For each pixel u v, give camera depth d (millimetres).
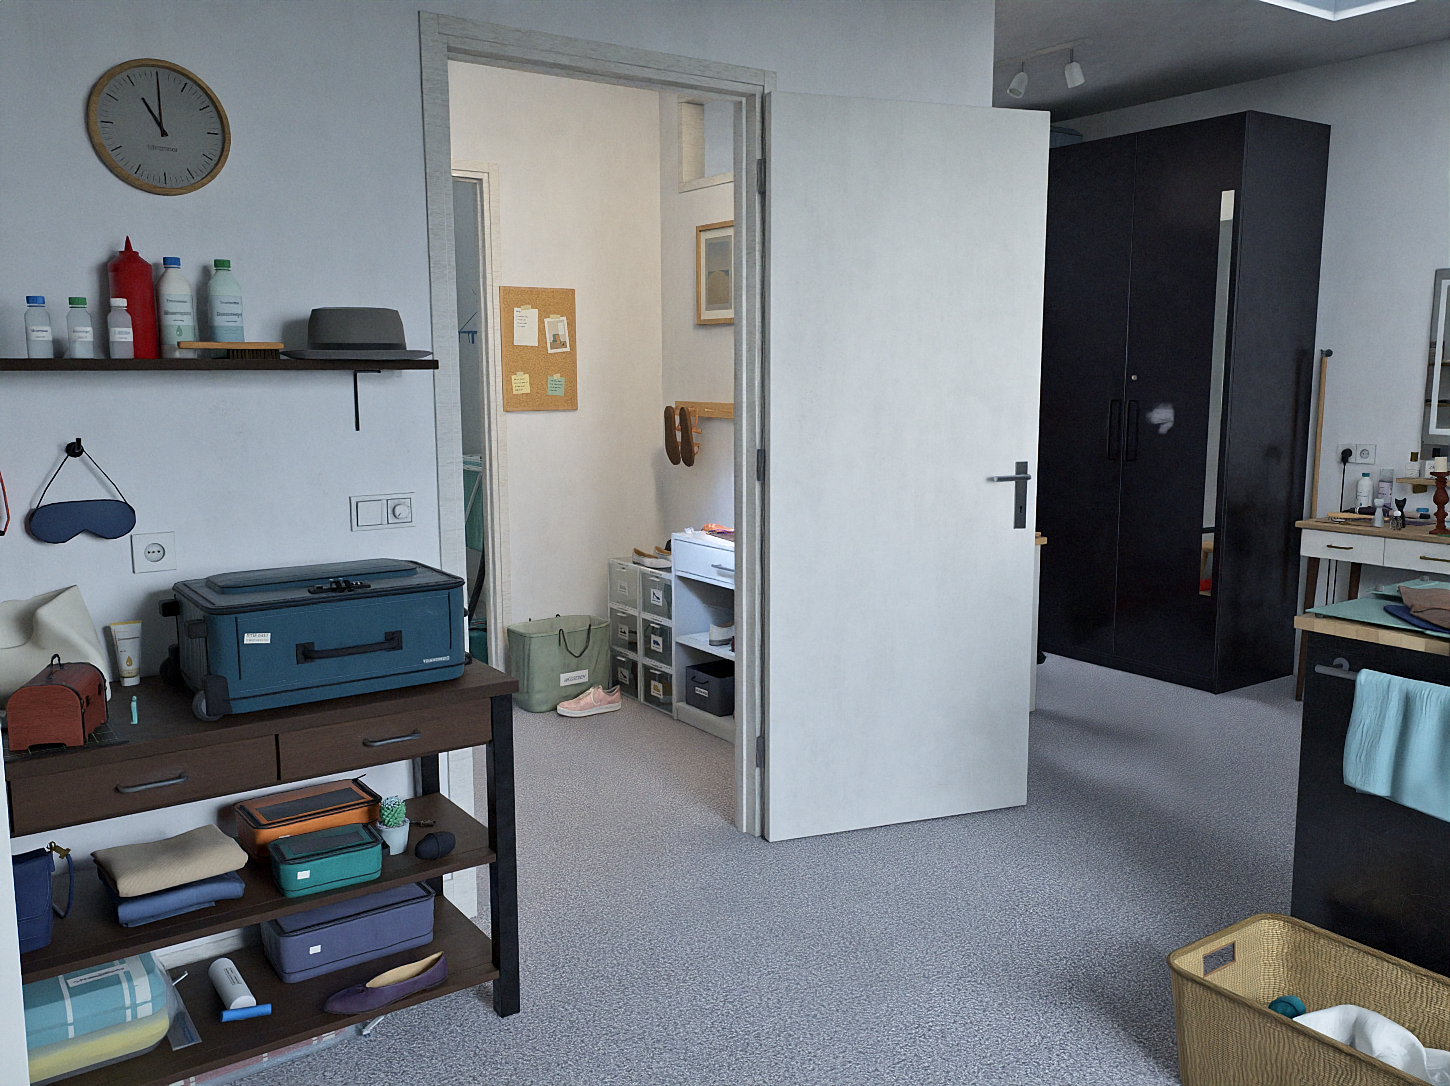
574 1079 2368
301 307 2653
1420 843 2367
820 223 3306
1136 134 5144
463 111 4658
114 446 2474
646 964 2815
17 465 2382
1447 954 2345
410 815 2751
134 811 2139
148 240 2467
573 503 5125
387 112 2712
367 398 2758
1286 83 5226
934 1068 2401
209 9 2485
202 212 2519
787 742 3482
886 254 3385
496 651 5011
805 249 3301
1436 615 2343
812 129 3262
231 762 2204
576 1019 2582
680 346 5164
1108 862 3382
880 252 3378
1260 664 5245
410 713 2390
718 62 3179
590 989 2705
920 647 3592
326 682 2309
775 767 3480
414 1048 2479
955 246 3455
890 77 3533
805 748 3505
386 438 2794
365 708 2322
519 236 4847
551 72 2972
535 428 4984
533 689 4811
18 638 2397
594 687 4851
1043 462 5696
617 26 3012
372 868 2404
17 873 2105
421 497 2859
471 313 6926
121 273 2360
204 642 2232
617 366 5171
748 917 3050
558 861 3397
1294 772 4123
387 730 2367
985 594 3645
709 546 4456
